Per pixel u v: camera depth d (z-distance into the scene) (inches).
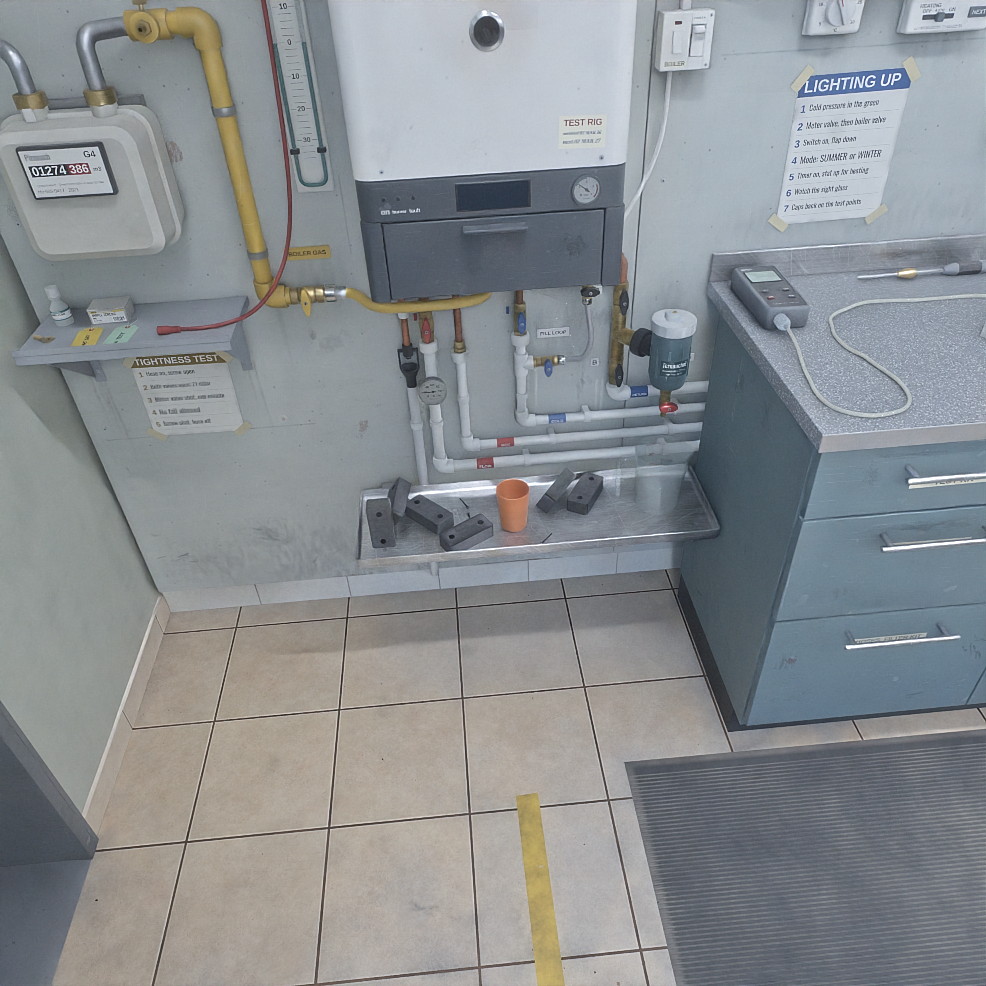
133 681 74.24
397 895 60.35
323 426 70.23
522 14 41.06
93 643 67.60
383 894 60.45
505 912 59.04
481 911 59.17
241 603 84.85
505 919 58.65
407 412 70.04
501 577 85.65
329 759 69.94
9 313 58.86
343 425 70.34
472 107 43.66
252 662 79.01
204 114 53.70
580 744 70.11
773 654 59.53
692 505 69.94
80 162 47.91
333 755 70.25
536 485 73.11
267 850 63.58
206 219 58.09
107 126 47.66
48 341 56.72
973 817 63.27
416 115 43.67
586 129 44.86
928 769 66.67
